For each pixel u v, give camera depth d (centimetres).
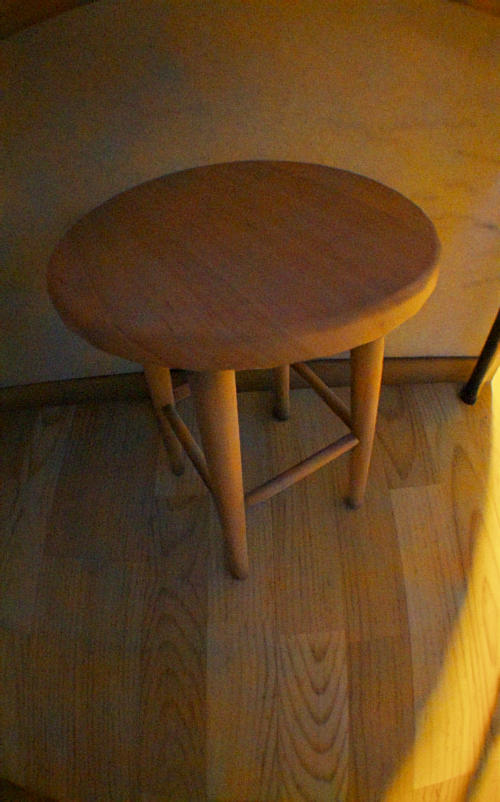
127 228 26.0
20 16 15.1
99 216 28.7
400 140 35.9
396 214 24.5
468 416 66.1
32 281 53.1
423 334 62.9
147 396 75.1
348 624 47.8
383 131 35.2
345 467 62.9
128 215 27.7
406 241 21.8
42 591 53.5
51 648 47.7
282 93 32.3
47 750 36.5
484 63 23.1
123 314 19.2
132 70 28.8
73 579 54.8
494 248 46.9
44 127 33.2
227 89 32.0
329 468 63.1
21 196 40.9
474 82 26.1
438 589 48.7
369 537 55.3
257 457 65.6
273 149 38.7
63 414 75.4
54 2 15.0
